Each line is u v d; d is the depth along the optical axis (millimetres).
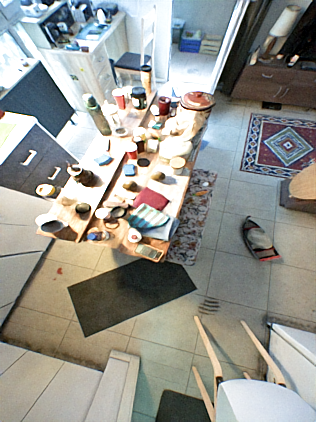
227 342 1201
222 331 1226
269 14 1456
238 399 666
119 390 912
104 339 1216
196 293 1323
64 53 1394
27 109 1399
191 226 1095
